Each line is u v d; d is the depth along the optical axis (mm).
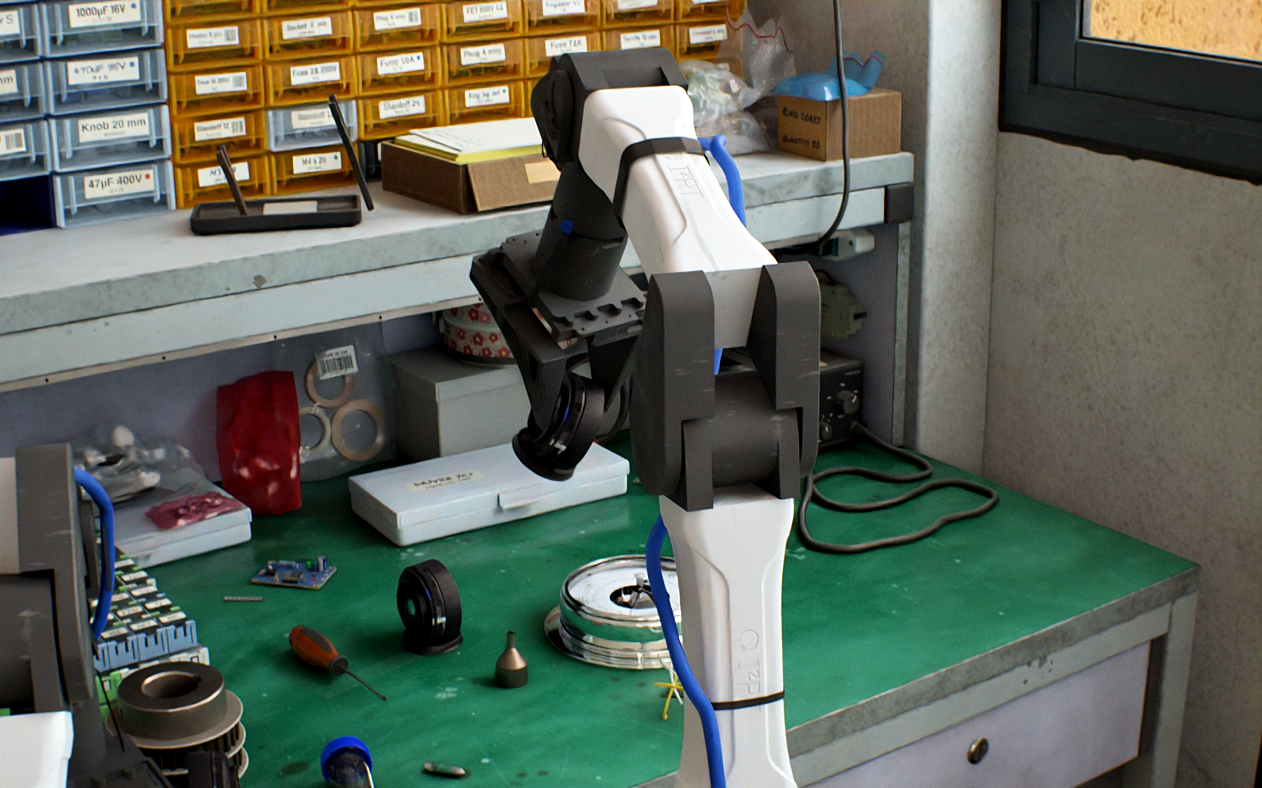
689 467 938
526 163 1584
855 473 1844
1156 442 1794
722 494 976
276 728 1334
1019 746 1511
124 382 1767
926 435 1950
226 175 1513
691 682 957
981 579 1581
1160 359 1770
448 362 1897
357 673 1424
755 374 968
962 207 1899
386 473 1766
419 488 1725
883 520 1722
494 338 1859
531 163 1586
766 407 951
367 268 1497
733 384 957
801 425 954
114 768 1068
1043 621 1492
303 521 1742
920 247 1887
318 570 1616
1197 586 1603
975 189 1905
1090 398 1862
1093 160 1799
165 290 1396
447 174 1575
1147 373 1788
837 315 1928
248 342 1452
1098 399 1853
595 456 1807
